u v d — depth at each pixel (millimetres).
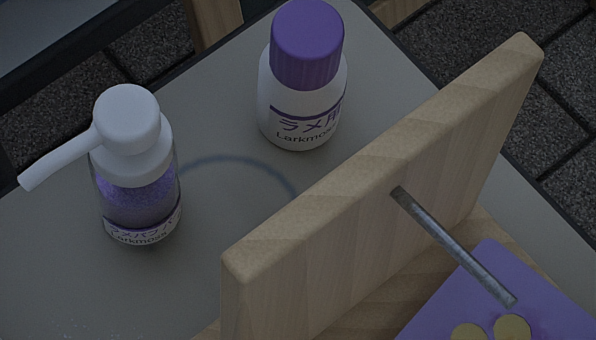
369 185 326
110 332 435
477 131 356
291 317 377
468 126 345
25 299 438
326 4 416
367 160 328
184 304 441
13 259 443
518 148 1249
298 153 465
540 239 457
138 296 441
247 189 458
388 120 472
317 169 463
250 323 348
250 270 315
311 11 415
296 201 323
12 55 474
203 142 464
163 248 448
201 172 460
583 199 1231
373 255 388
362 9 490
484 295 429
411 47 1285
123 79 1253
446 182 380
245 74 476
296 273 340
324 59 410
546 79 1279
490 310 427
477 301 428
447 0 1309
